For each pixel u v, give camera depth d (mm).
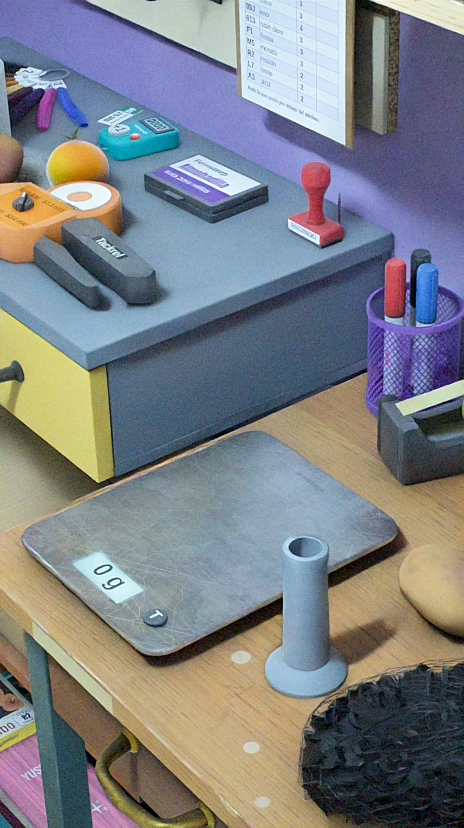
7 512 1790
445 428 1409
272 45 1517
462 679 1106
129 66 1823
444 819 1049
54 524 1316
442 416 1410
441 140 1451
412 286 1437
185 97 1754
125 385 1426
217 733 1141
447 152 1450
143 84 1813
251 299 1469
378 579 1276
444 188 1469
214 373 1485
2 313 1494
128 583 1249
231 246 1533
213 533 1299
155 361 1436
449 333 1532
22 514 1785
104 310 1439
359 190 1568
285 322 1513
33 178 1672
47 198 1547
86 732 1324
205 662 1203
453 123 1431
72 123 1788
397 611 1244
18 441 1901
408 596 1211
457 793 1046
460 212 1463
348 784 1058
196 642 1221
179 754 1125
